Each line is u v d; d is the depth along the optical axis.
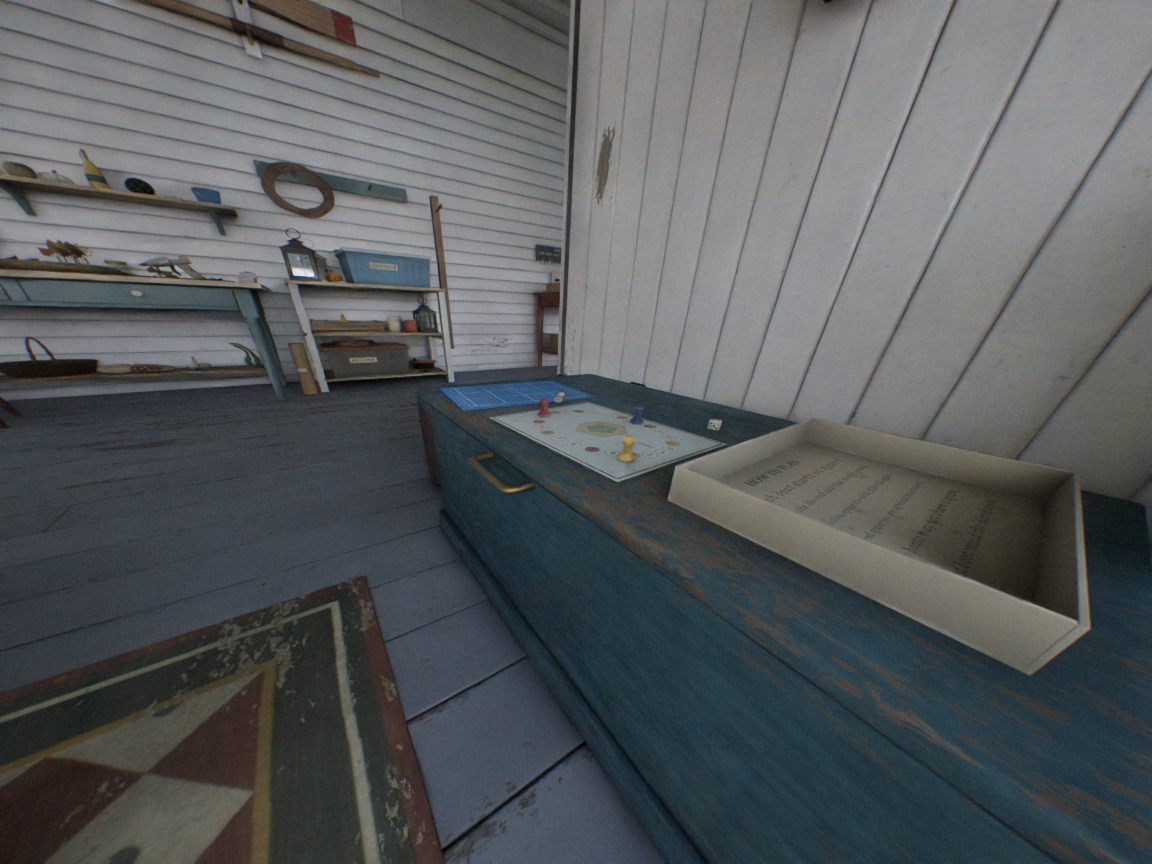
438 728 0.463
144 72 1.626
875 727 0.154
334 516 0.918
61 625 0.590
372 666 0.537
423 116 2.208
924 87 0.424
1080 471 0.405
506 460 0.419
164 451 1.275
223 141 1.831
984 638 0.170
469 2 2.089
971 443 0.468
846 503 0.305
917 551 0.244
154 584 0.681
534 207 2.797
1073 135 0.356
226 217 1.950
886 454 0.394
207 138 1.799
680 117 0.663
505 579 0.595
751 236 0.618
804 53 0.502
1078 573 0.176
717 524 0.272
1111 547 0.259
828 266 0.542
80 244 1.730
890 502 0.309
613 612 0.337
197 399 1.954
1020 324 0.412
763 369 0.659
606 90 0.777
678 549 0.241
